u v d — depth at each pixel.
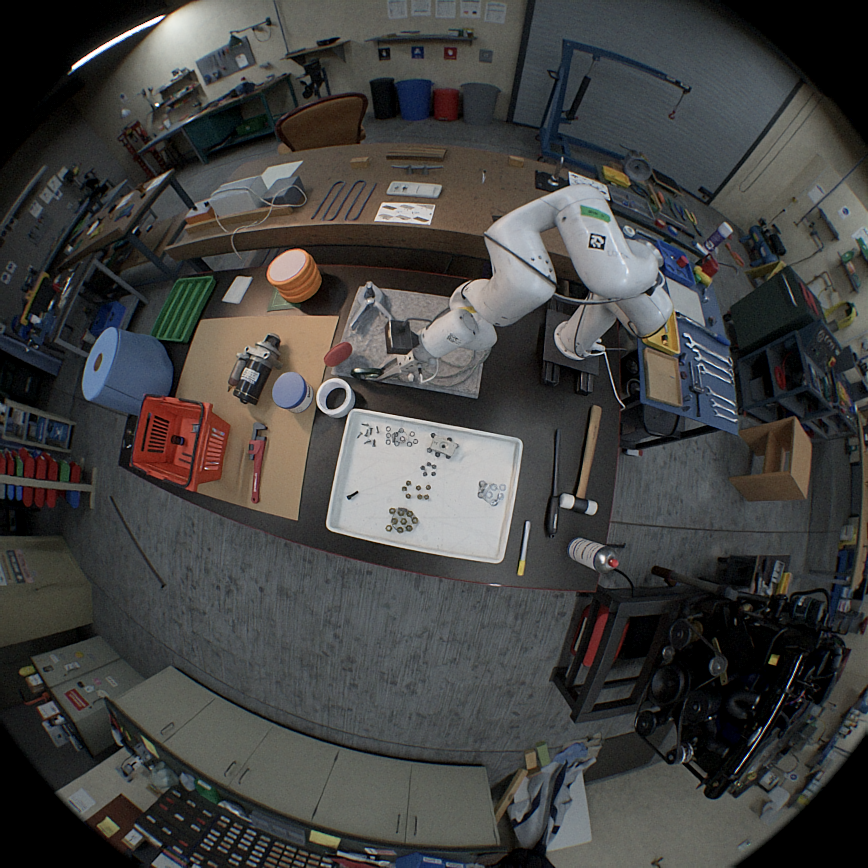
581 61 1.085
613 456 0.791
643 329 0.442
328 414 0.773
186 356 0.841
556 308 0.832
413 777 1.033
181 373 0.830
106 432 1.595
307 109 0.931
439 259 1.306
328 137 1.270
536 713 1.316
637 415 1.076
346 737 1.270
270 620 1.417
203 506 0.755
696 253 0.941
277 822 0.429
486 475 0.777
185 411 0.718
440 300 0.862
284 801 0.591
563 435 0.800
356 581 1.476
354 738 1.270
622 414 1.076
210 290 0.877
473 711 1.329
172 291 0.866
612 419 0.809
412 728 1.301
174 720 0.765
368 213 0.820
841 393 0.815
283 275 0.745
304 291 0.820
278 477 0.771
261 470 0.774
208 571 1.453
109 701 0.500
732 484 1.562
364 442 0.786
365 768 1.046
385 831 0.558
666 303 0.388
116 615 1.313
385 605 1.455
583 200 0.272
